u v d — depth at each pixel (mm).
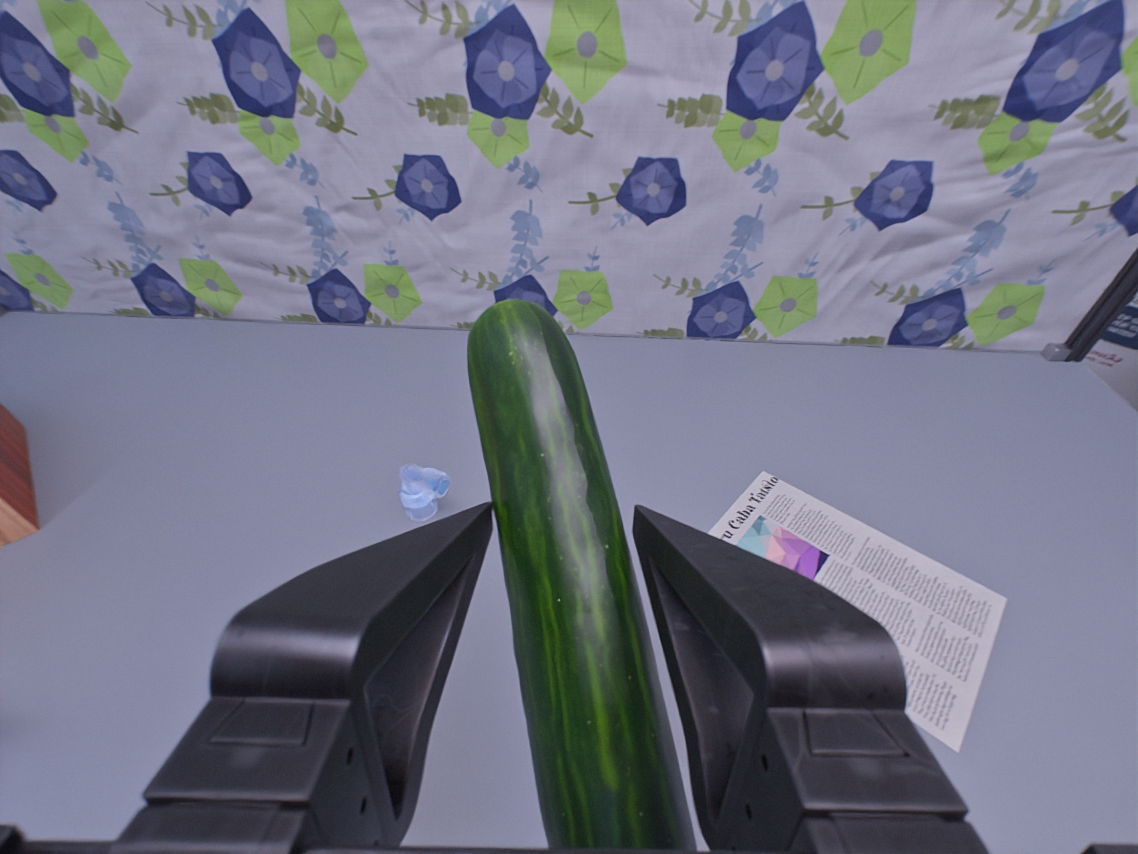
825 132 517
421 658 105
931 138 512
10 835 54
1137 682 348
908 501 472
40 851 55
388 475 506
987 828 289
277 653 67
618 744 113
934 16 450
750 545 437
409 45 502
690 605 97
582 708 115
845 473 501
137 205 642
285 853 53
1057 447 525
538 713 123
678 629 111
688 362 652
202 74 537
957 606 392
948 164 526
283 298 715
